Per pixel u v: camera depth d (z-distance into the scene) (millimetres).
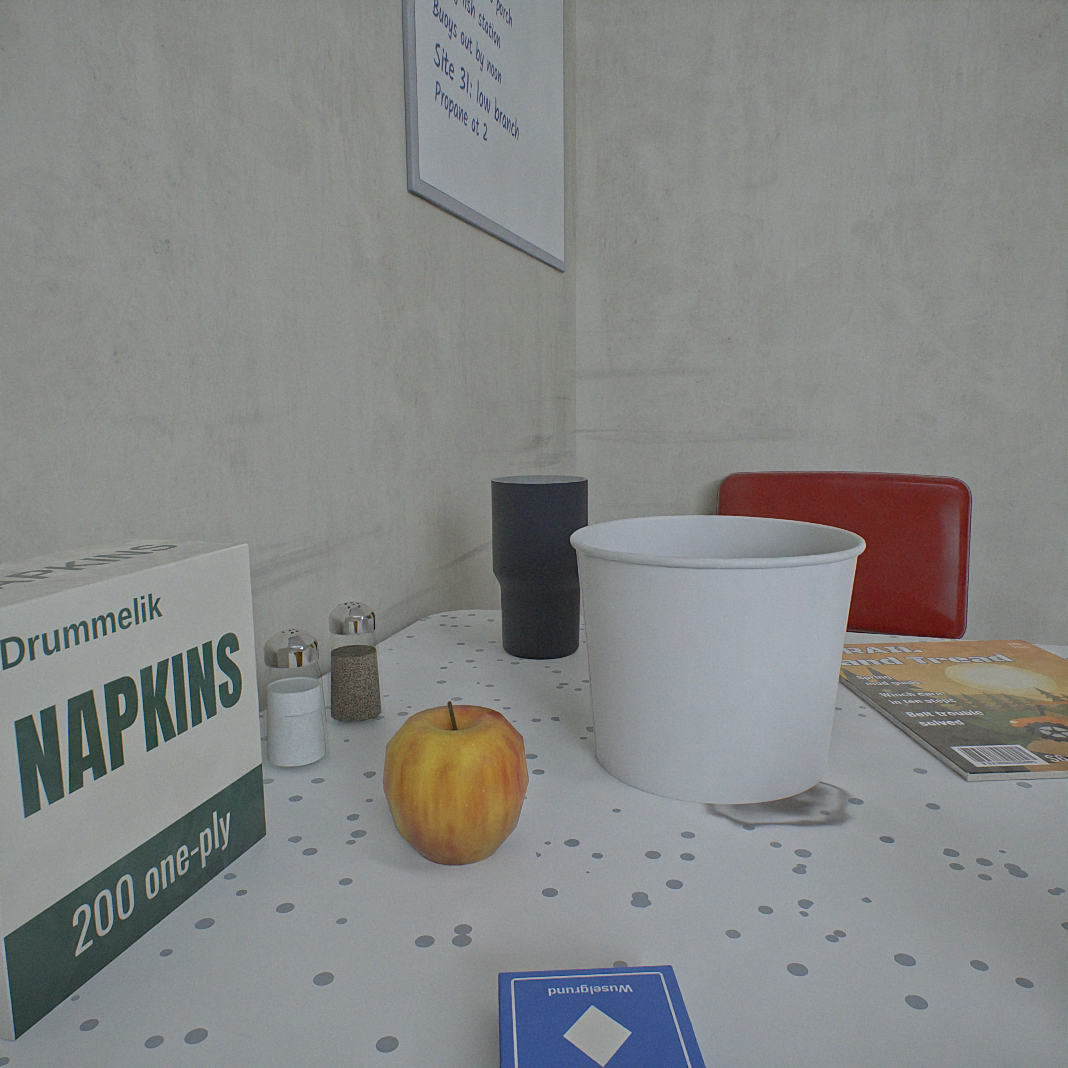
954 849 448
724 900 404
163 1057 310
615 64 1533
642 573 484
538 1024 298
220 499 638
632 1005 307
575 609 792
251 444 672
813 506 1454
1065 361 1404
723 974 352
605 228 1581
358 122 813
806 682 493
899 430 1491
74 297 503
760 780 497
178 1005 337
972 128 1392
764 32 1458
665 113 1522
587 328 1618
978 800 502
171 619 390
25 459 475
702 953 366
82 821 345
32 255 475
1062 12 1335
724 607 471
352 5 794
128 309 544
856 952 366
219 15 617
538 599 771
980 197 1403
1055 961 358
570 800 507
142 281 555
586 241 1595
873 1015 328
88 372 515
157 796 386
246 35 647
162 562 391
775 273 1510
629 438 1627
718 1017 328
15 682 313
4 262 458
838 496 1443
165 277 574
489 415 1186
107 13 519
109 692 356
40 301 481
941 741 573
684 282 1556
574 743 591
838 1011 330
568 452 1603
